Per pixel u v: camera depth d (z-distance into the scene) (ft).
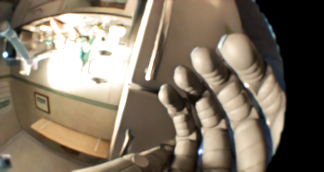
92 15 0.961
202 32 0.584
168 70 0.716
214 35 0.576
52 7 0.821
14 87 2.752
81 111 3.189
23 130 3.757
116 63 2.604
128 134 0.800
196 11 0.505
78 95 2.984
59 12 0.899
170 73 0.724
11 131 2.546
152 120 0.860
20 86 2.767
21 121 3.523
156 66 0.518
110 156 1.045
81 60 2.051
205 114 0.179
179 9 0.522
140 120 0.857
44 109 3.122
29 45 1.386
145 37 0.632
